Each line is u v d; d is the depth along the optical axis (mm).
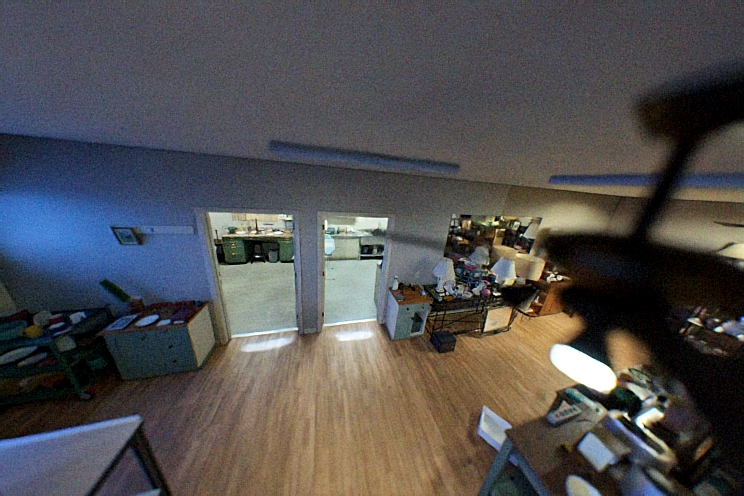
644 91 272
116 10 204
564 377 2571
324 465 1602
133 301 2136
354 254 5754
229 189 2084
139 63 308
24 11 217
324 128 607
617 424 1208
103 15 213
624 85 262
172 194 1969
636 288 265
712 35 177
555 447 1204
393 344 2878
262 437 1742
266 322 3104
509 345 3040
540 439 1238
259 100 421
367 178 2430
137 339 1956
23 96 531
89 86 421
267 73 306
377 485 1519
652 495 919
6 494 860
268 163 2100
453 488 1535
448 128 507
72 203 1797
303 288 2694
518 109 361
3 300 1855
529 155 758
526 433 1263
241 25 211
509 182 2502
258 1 180
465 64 245
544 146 607
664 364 171
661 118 275
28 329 1672
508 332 3326
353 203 2487
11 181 1652
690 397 143
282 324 3089
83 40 260
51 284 1951
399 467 1626
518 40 201
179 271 2217
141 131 936
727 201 2751
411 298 2813
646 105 286
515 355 2860
